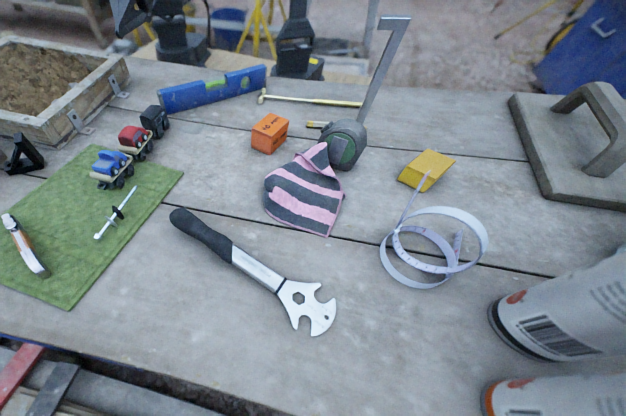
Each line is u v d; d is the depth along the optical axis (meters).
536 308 0.252
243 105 0.557
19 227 0.346
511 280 0.323
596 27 1.638
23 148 0.406
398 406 0.250
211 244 0.324
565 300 0.231
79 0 2.394
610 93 0.412
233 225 0.373
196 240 0.358
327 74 0.920
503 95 0.550
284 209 0.376
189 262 0.337
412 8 3.029
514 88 2.062
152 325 0.292
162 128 0.485
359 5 3.130
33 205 0.389
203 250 0.348
